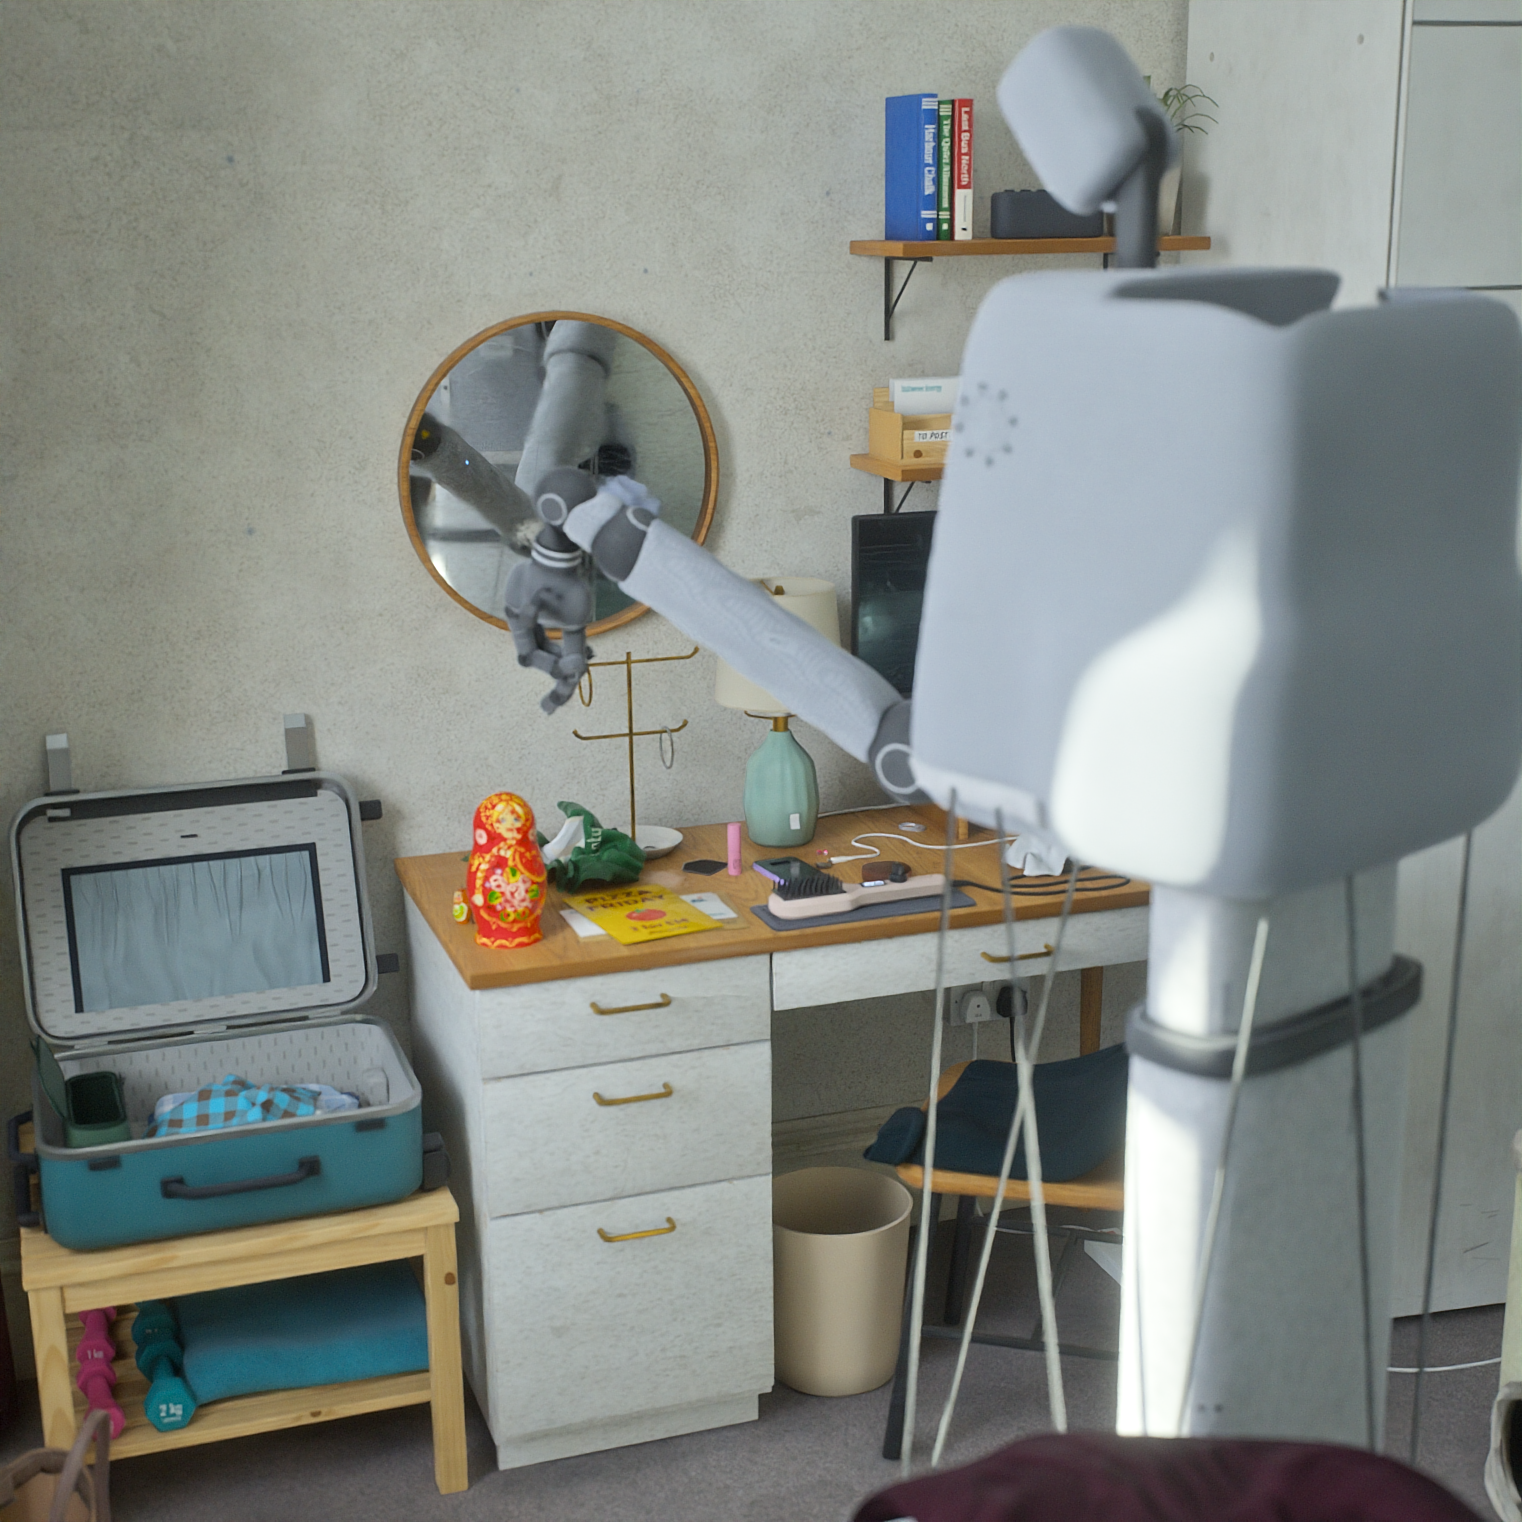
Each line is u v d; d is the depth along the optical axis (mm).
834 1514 2903
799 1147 3600
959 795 1936
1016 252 3156
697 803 3420
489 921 2845
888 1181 3275
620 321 3199
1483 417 1788
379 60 3003
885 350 3344
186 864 3102
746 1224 2991
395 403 3120
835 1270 3111
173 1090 3059
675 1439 3083
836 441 3353
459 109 3053
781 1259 3140
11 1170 3202
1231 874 1710
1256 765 1677
